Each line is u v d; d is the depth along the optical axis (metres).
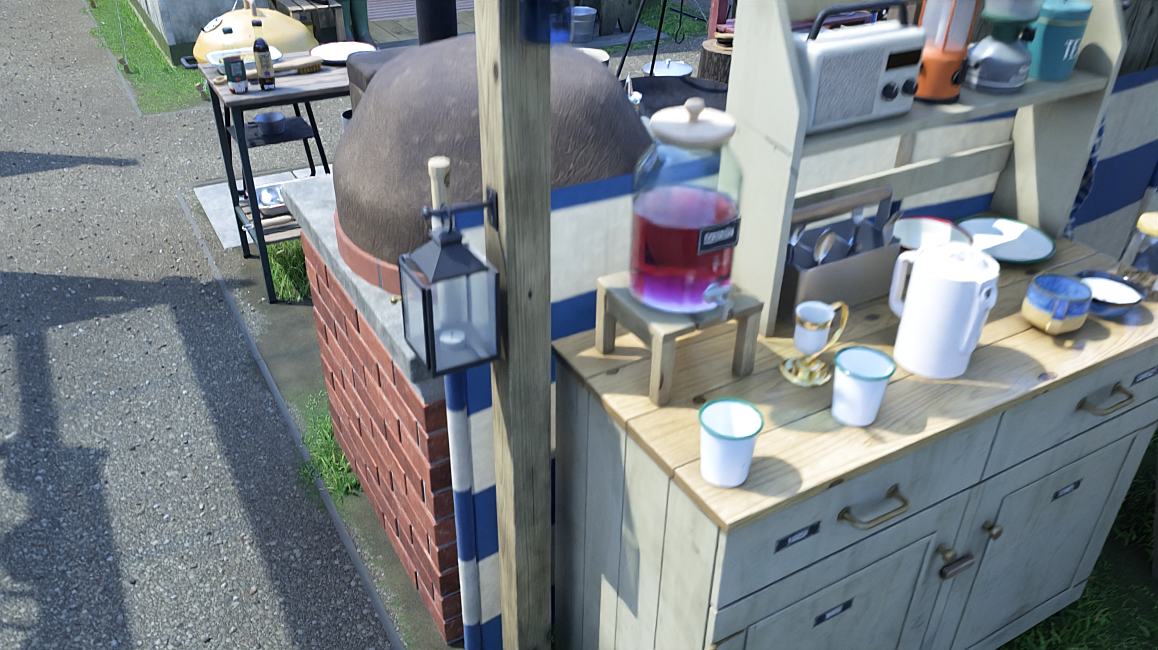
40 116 4.886
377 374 1.926
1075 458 1.682
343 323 2.103
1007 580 1.798
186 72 5.610
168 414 2.714
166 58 5.814
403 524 2.079
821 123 1.409
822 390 1.417
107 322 3.145
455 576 1.924
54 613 2.085
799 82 1.335
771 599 1.347
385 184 1.686
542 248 1.314
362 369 2.046
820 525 1.317
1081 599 2.172
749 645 1.371
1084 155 1.785
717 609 1.291
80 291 3.321
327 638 2.036
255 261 3.542
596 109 1.724
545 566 1.664
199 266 3.499
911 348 1.448
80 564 2.211
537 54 1.163
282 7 5.829
